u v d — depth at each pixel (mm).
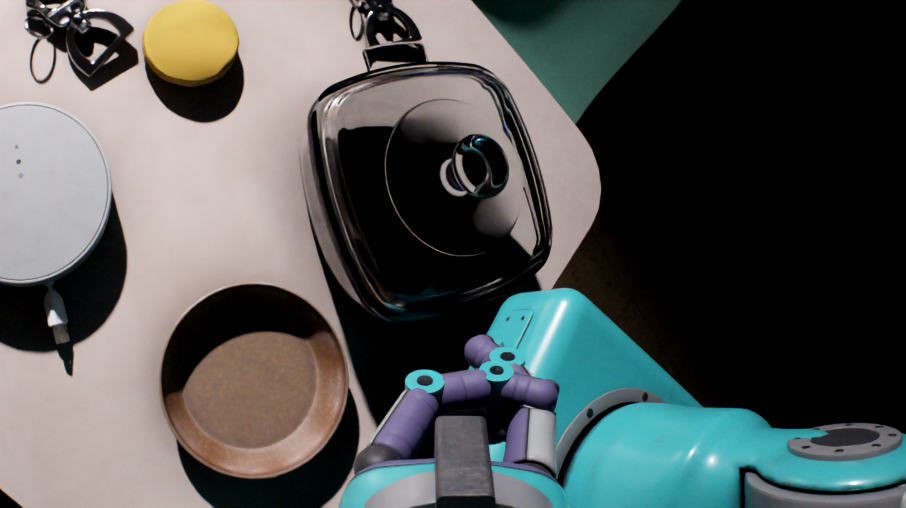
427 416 214
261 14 493
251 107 482
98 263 407
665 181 1900
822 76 1939
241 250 467
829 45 1846
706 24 2014
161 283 432
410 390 223
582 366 376
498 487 162
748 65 2004
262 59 490
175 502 416
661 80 1959
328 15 527
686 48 2073
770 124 2094
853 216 2226
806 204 2362
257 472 434
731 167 2130
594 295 1675
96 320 403
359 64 539
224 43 455
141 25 436
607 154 1766
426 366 543
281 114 495
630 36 886
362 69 540
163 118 442
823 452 241
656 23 853
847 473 223
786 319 2246
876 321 2818
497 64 623
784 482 242
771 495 242
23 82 384
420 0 581
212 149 462
